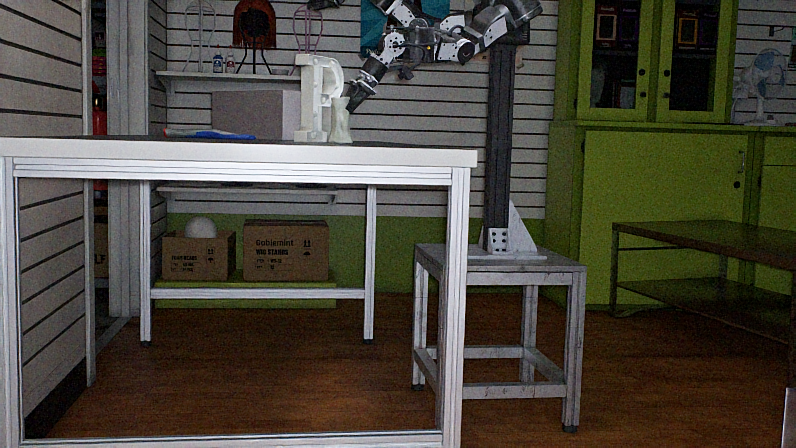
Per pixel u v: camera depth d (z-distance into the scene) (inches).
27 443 60.59
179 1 157.03
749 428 93.38
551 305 159.88
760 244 121.39
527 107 167.55
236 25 148.82
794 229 158.58
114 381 104.04
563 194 158.46
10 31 73.46
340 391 102.60
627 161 152.99
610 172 152.82
